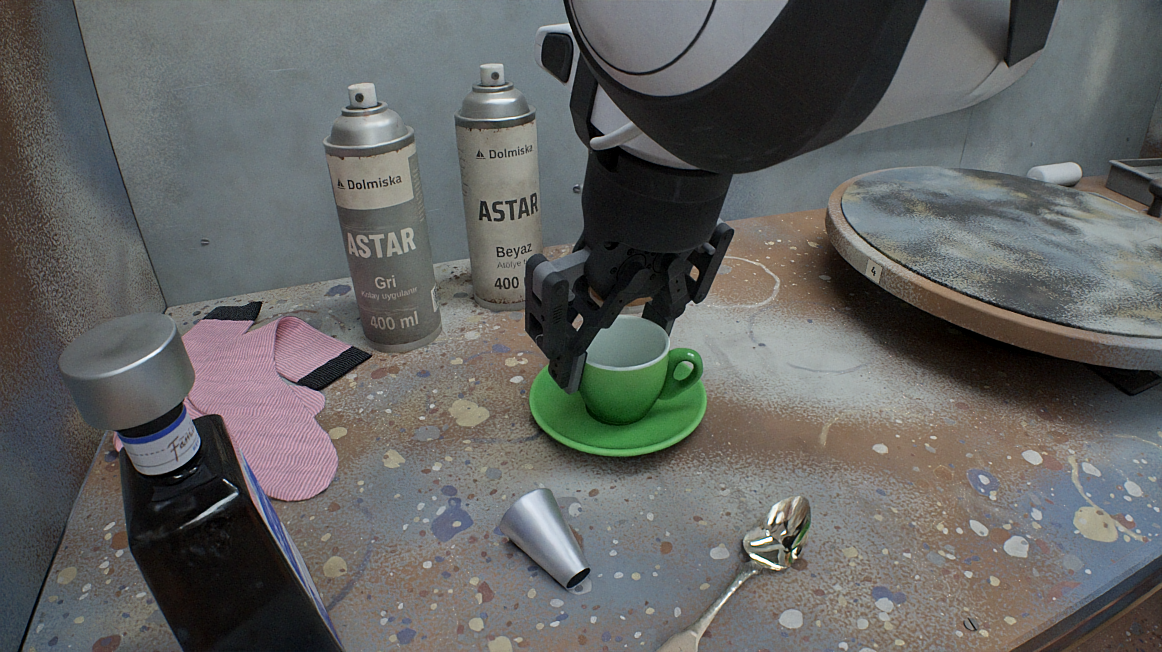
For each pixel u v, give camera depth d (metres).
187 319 0.553
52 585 0.298
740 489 0.371
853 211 0.549
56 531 0.326
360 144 0.420
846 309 0.551
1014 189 0.610
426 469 0.388
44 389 0.345
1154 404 0.419
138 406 0.181
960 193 0.595
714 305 0.561
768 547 0.331
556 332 0.344
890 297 0.570
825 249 0.661
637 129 0.231
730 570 0.321
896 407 0.432
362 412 0.437
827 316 0.542
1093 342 0.368
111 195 0.482
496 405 0.444
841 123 0.137
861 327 0.525
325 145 0.426
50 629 0.274
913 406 0.433
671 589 0.312
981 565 0.313
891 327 0.525
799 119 0.131
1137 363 0.365
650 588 0.313
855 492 0.365
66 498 0.345
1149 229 0.524
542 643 0.287
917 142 0.767
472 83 0.571
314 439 0.406
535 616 0.300
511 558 0.330
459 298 0.579
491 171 0.491
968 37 0.145
